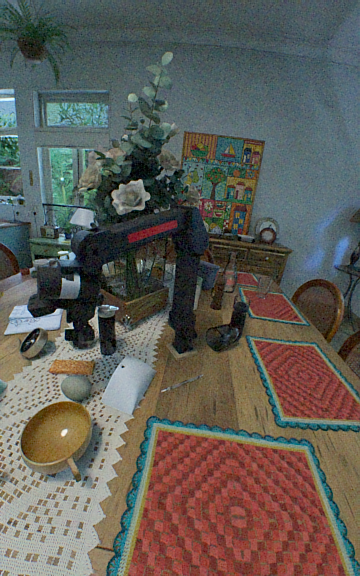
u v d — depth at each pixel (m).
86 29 1.975
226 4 1.591
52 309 0.391
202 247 0.511
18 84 2.313
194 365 0.635
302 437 0.445
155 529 0.283
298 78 2.060
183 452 0.394
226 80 2.144
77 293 0.372
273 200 2.593
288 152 2.364
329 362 0.699
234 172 2.460
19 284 1.002
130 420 0.448
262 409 0.509
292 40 1.848
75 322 0.431
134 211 0.623
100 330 0.592
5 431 0.382
